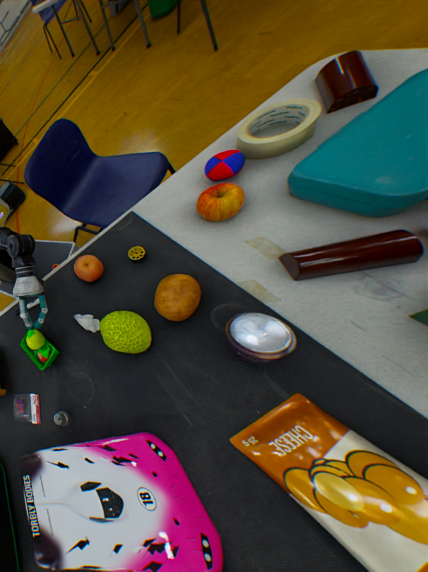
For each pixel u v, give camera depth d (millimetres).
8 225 2372
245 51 1260
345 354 305
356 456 259
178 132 1365
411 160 287
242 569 297
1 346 782
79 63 2628
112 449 411
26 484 485
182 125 1364
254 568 291
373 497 240
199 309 433
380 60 389
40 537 432
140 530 349
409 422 258
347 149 331
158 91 1603
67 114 2379
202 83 1376
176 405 404
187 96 1417
